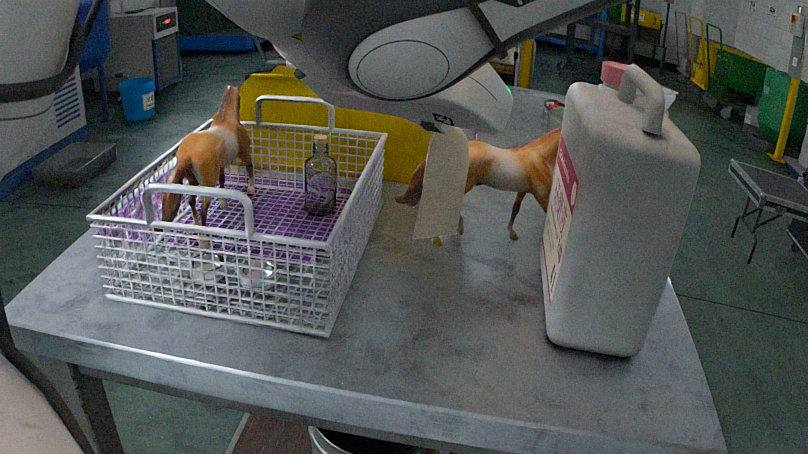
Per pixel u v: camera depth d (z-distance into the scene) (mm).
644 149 406
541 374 515
